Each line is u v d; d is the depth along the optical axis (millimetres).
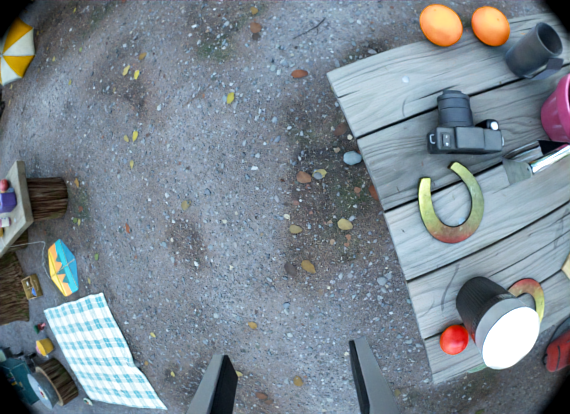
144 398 1694
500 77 396
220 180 1382
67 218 1710
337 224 1275
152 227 1505
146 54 1440
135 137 1488
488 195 425
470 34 401
